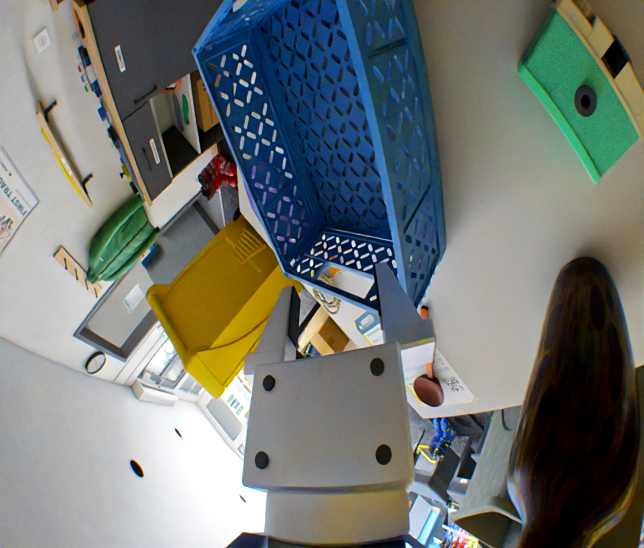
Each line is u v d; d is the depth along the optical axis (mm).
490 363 381
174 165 1568
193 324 1939
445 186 288
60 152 879
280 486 84
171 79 1077
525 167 201
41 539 466
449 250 335
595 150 114
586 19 73
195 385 6241
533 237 228
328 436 90
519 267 261
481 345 378
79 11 484
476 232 288
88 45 612
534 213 215
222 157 2244
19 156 690
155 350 3326
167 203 2152
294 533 70
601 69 81
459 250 322
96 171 1285
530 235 231
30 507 513
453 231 314
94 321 2822
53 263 1218
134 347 2767
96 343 2039
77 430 1359
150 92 988
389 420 86
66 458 1044
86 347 1908
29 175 801
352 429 89
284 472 87
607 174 130
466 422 1884
